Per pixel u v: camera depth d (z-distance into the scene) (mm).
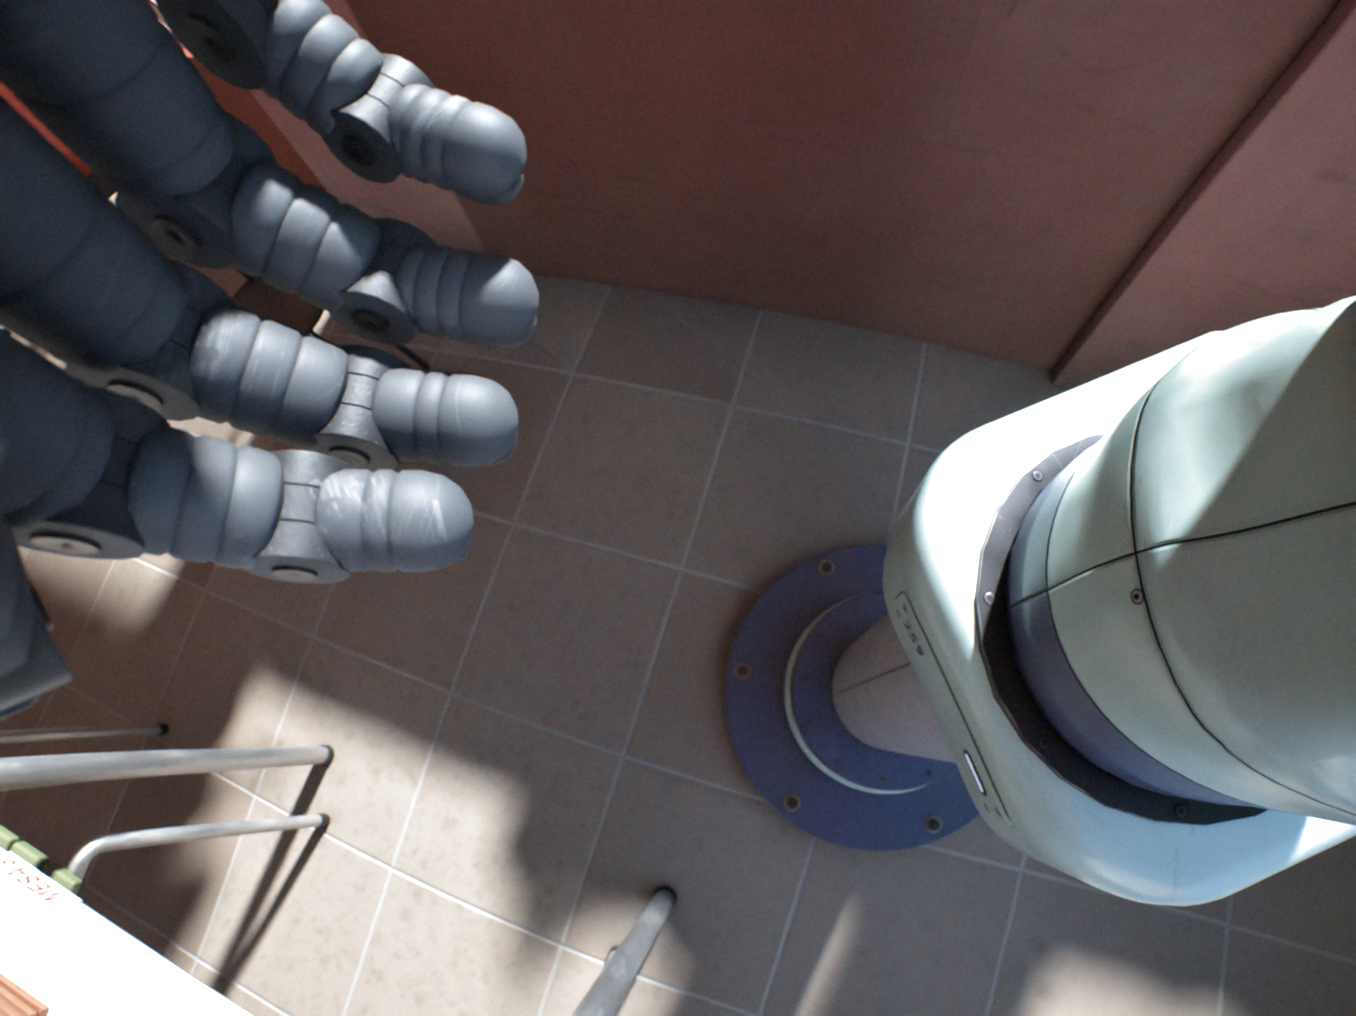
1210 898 192
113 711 1152
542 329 1278
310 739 1073
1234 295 748
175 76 56
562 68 798
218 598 1197
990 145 716
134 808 1077
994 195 785
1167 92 579
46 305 52
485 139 72
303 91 68
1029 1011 782
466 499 81
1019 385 1091
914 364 1133
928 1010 804
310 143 1075
